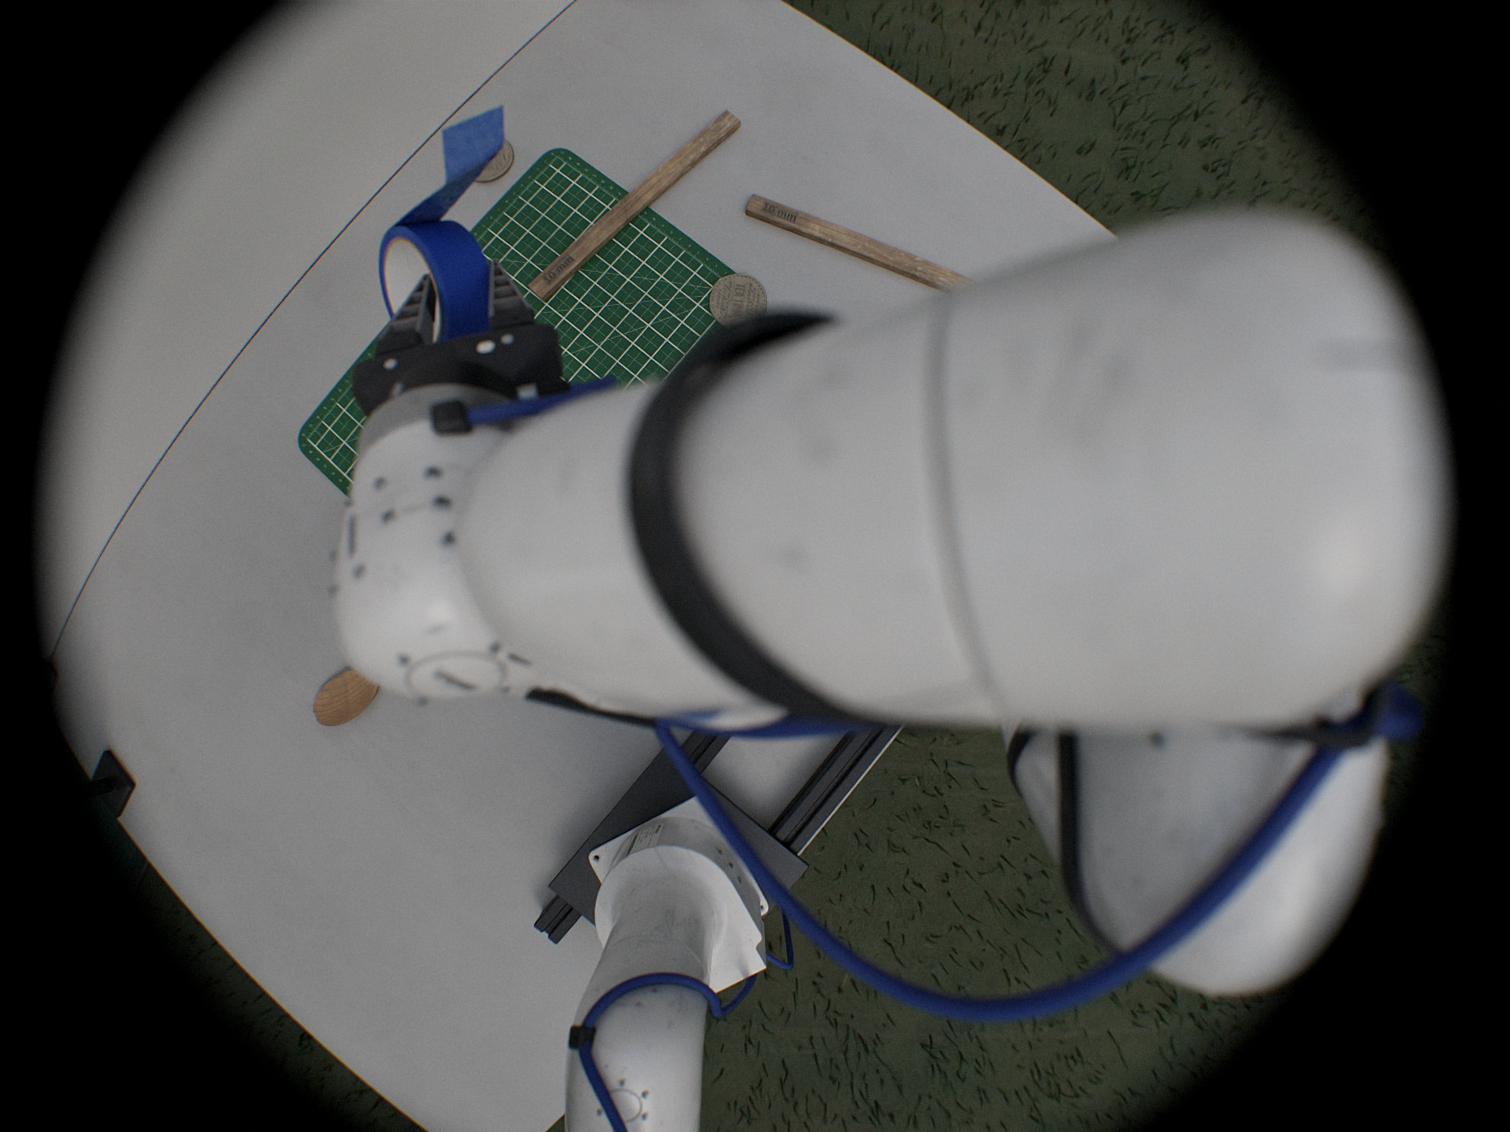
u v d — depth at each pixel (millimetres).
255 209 554
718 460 103
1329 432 55
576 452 126
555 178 666
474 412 217
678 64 681
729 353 128
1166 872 134
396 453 209
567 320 652
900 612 87
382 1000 594
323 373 650
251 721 619
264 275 615
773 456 96
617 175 669
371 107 584
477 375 256
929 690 94
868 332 98
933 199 666
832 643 96
